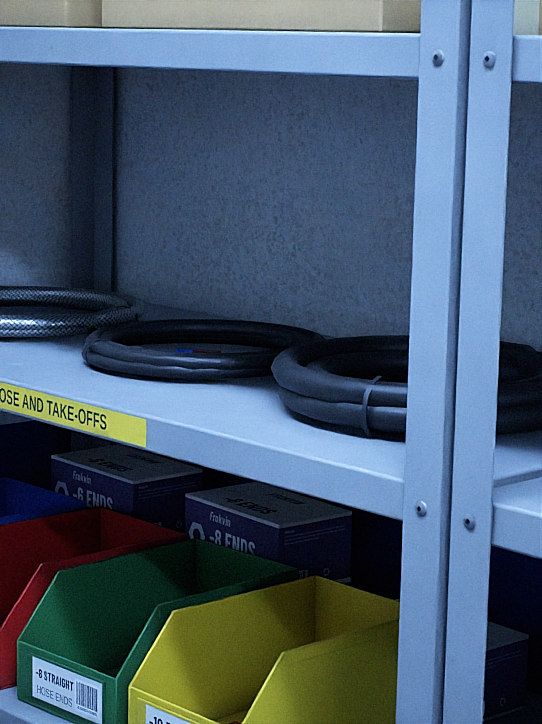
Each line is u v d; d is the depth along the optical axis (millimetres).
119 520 2022
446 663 1324
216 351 1745
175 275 2205
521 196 1807
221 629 1720
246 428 1509
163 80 2185
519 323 1825
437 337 1299
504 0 1225
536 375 1591
